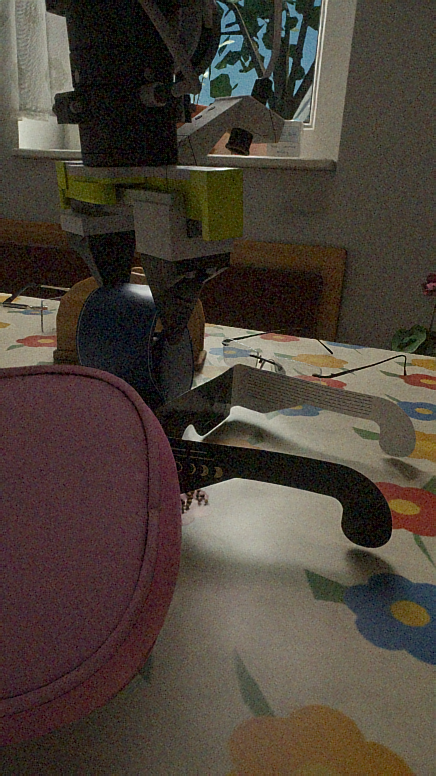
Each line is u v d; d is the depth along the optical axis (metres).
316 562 0.235
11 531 0.138
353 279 1.098
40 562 0.133
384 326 1.098
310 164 1.045
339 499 0.246
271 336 0.673
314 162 1.041
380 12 0.965
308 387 0.364
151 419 0.161
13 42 1.114
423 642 0.194
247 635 0.191
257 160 1.080
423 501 0.294
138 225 0.302
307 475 0.248
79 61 0.289
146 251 0.302
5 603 0.128
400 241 1.047
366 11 0.972
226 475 0.257
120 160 0.303
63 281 1.295
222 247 0.300
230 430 0.372
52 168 1.293
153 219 0.287
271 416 0.403
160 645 0.184
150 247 0.298
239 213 0.275
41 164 1.301
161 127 0.305
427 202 1.013
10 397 0.168
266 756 0.149
